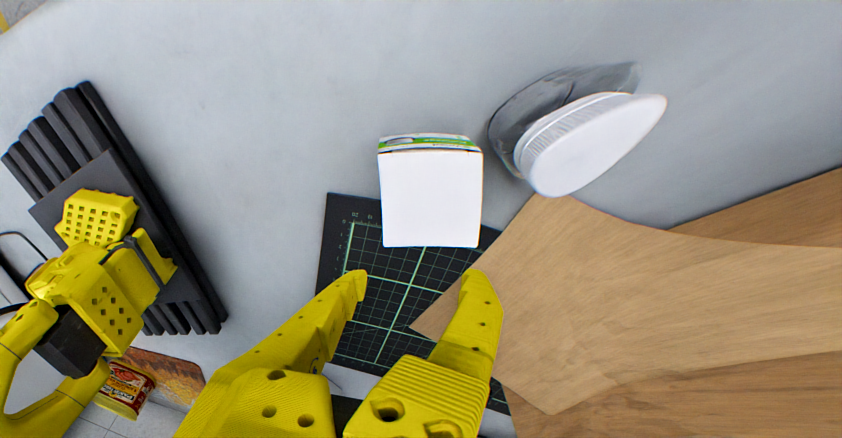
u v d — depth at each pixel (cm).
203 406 8.2
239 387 7.3
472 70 8.5
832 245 9.3
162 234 22.0
